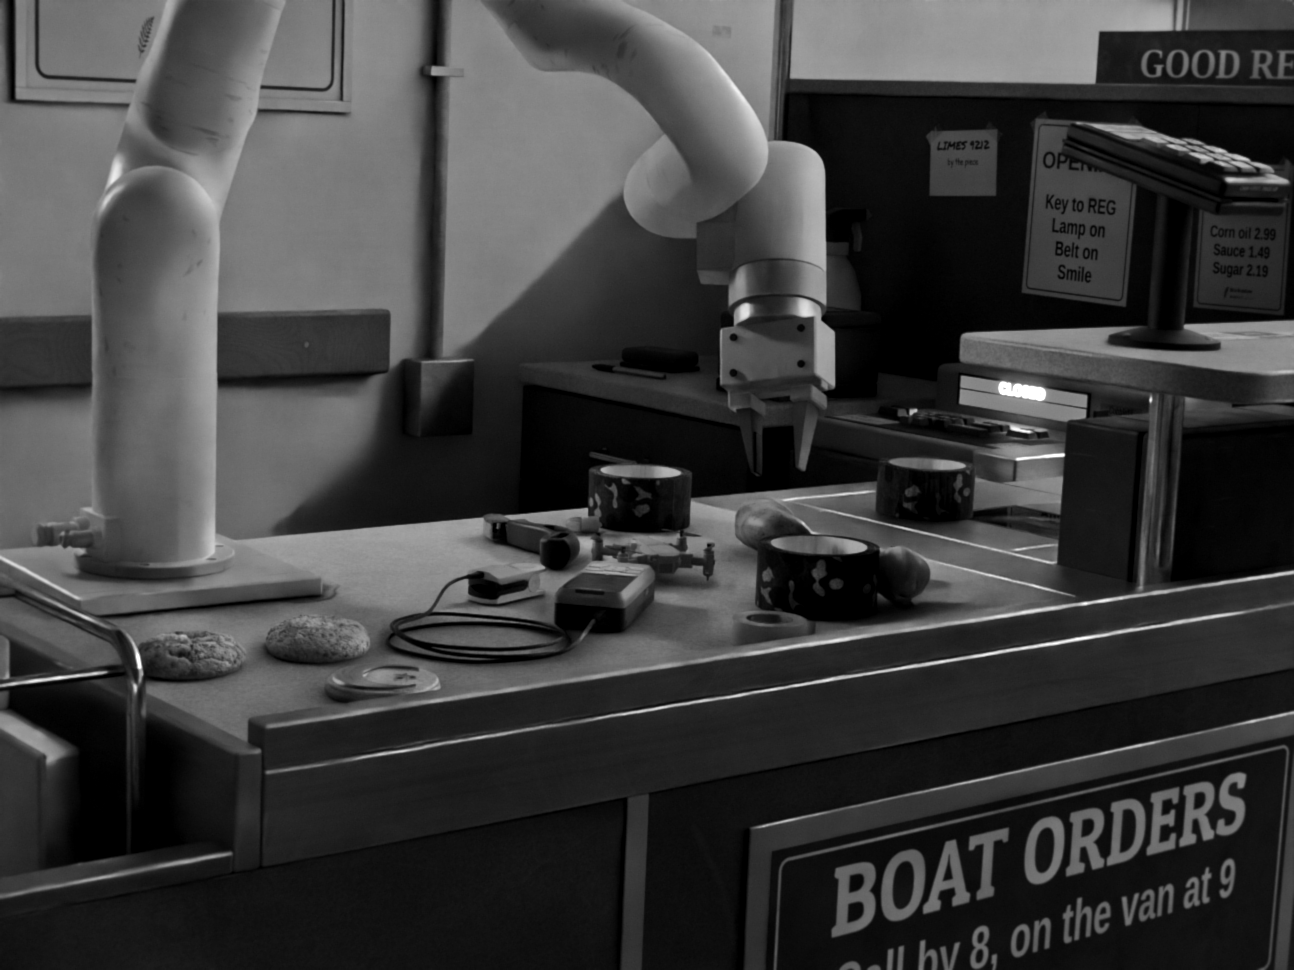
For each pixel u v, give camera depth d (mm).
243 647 1595
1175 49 4032
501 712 1410
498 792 1418
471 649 1582
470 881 1420
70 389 3174
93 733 1449
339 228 3405
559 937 1472
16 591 1475
